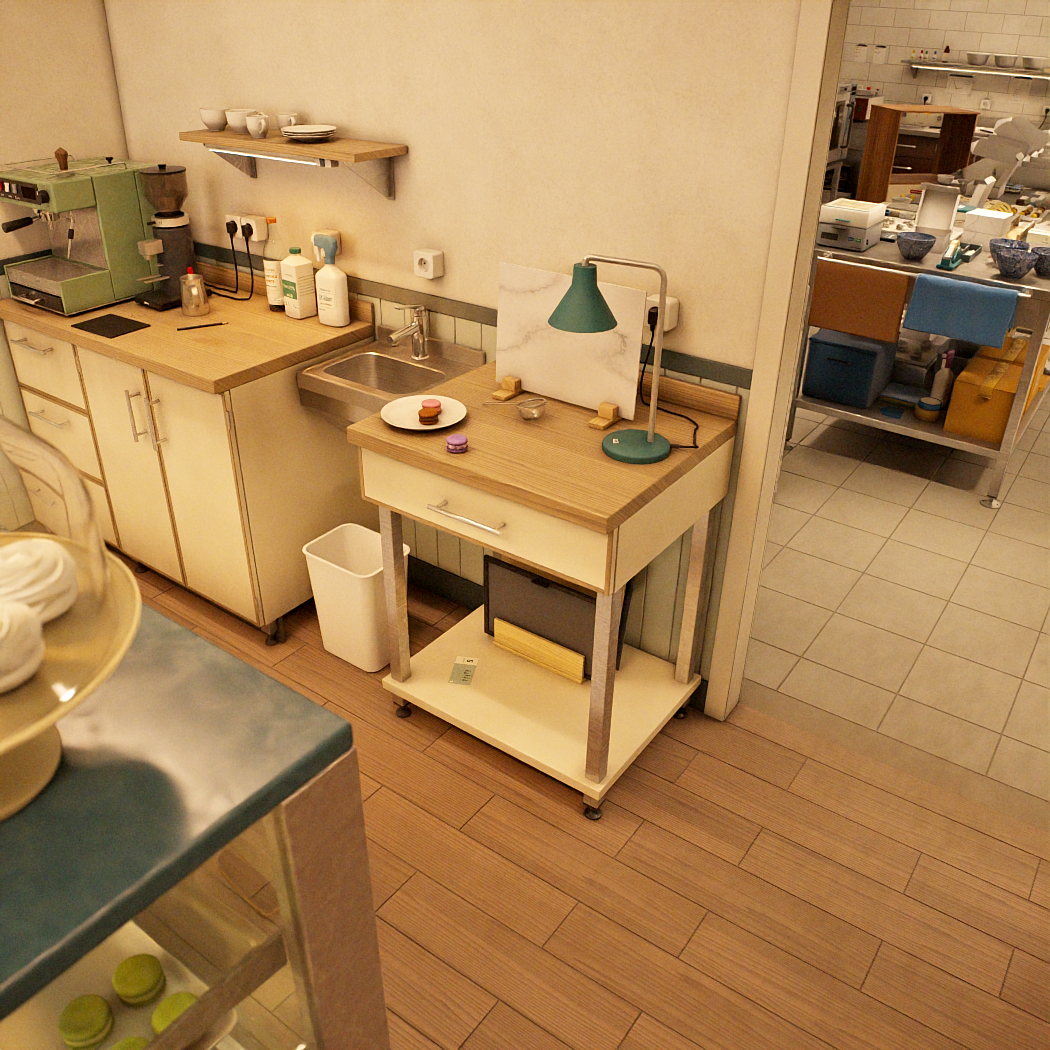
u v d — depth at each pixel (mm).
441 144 2396
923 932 2018
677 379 2258
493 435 2101
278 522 2717
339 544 2823
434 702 2472
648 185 2108
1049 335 4726
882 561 3370
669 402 2288
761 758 2490
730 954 1971
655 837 2250
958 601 3152
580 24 2043
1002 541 3508
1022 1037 1801
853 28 8063
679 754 2500
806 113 1833
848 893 2110
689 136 2004
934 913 2061
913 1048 1785
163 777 640
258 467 2589
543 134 2211
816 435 4326
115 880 564
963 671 2821
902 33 7853
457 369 2594
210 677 735
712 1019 1841
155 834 596
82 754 657
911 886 2126
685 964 1949
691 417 2209
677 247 2128
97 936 545
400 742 2523
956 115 6071
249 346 2597
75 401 2913
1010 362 3915
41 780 624
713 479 2191
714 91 1933
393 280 2688
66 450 3087
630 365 2107
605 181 2167
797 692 2729
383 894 2093
